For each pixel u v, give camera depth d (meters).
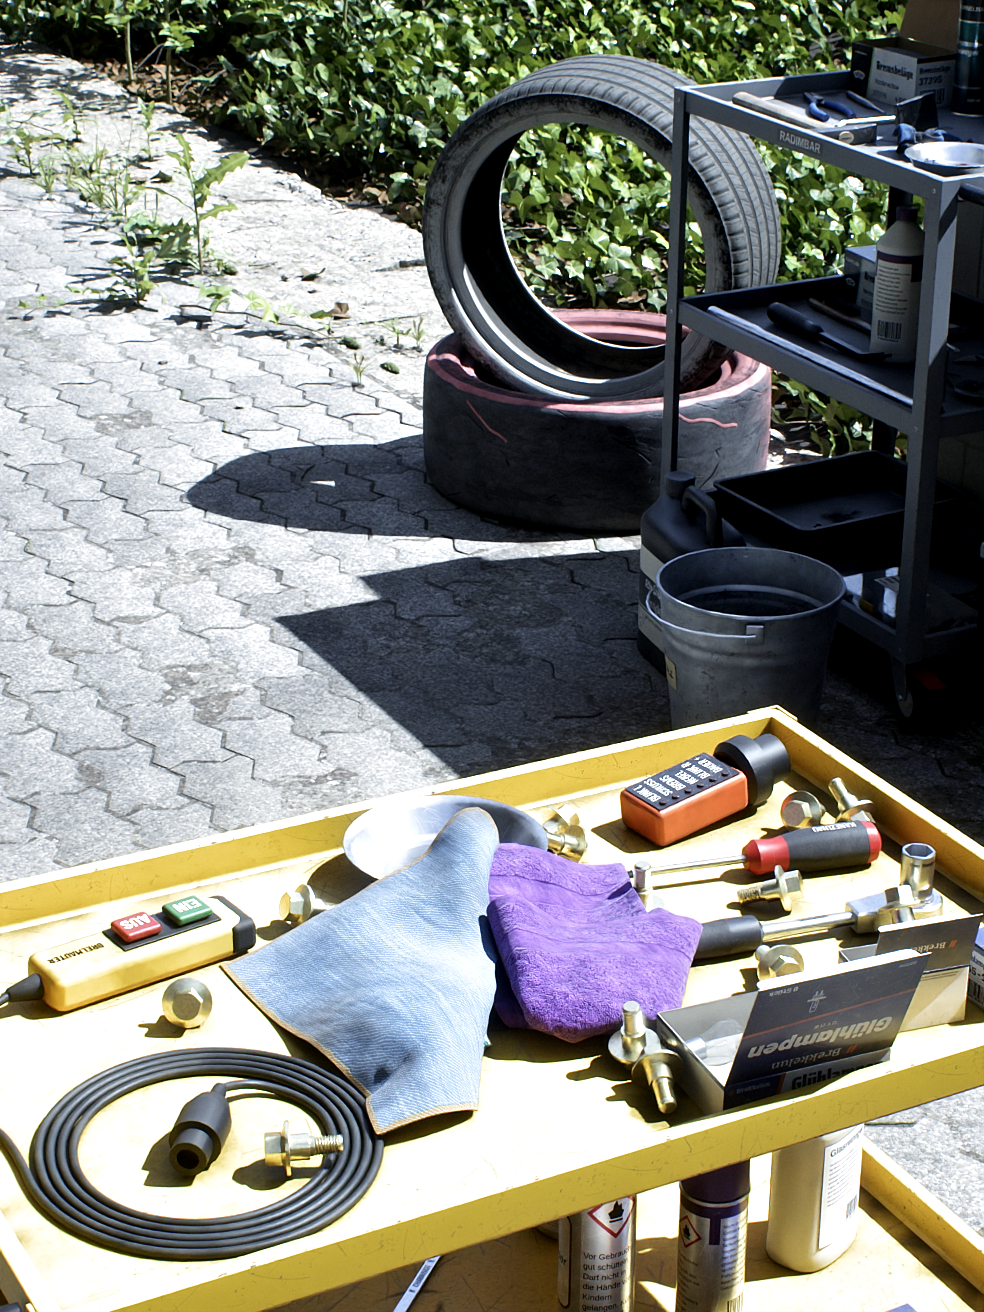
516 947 1.764
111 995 1.798
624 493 4.725
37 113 7.168
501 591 4.515
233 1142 1.645
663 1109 1.668
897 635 3.924
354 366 5.513
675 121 4.212
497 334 4.946
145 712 4.054
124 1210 1.570
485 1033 1.727
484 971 1.760
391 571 4.592
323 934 1.819
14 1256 1.486
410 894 1.839
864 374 4.069
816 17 8.269
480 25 7.961
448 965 1.762
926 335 3.727
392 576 4.570
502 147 4.964
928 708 3.965
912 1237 2.092
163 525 4.790
